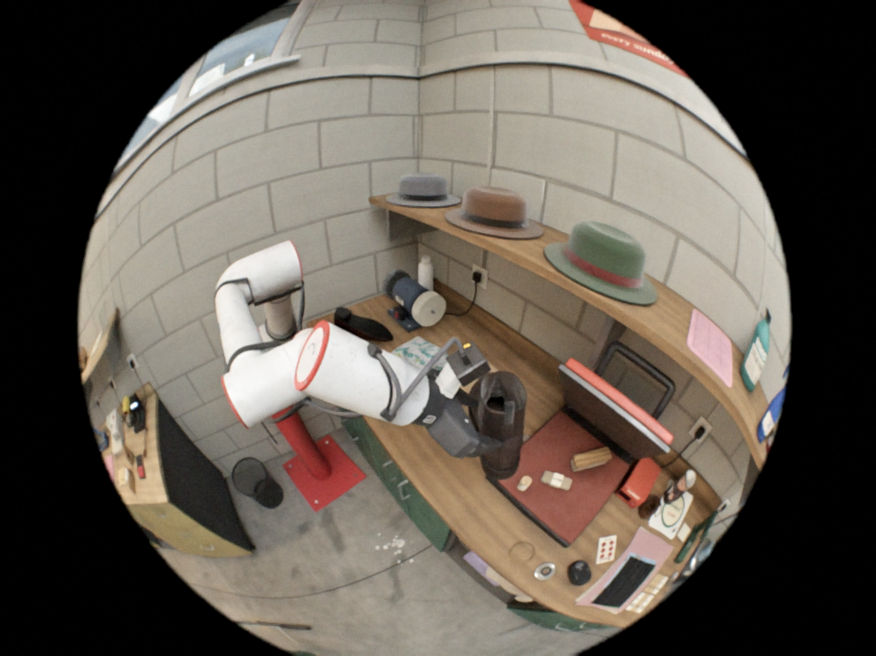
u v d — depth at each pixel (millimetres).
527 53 492
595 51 302
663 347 391
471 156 960
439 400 356
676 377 599
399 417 321
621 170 546
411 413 324
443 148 1053
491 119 794
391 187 1216
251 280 560
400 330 1244
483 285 1182
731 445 337
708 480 420
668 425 642
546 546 528
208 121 488
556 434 783
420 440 823
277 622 376
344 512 1342
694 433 529
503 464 457
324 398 277
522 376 1038
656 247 557
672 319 436
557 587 402
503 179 895
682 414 588
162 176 458
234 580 598
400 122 1044
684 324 424
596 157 589
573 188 704
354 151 1011
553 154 697
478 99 791
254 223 913
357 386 279
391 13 523
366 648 434
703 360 331
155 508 296
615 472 644
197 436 1089
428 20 627
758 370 186
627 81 319
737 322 353
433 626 724
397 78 883
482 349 1157
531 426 859
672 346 373
